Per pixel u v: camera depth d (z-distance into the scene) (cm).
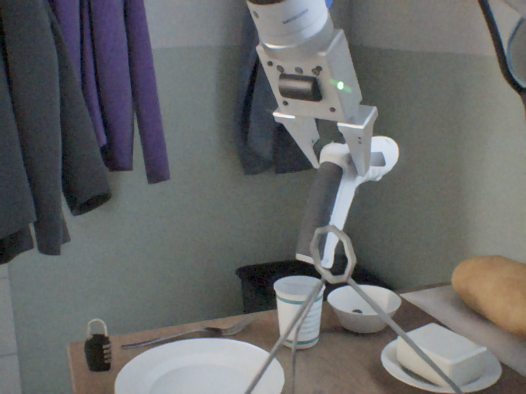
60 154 127.2
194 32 162.2
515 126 119.1
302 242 69.3
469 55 129.3
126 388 81.2
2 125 123.2
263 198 178.6
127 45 147.4
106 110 141.0
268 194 178.8
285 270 179.8
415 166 151.5
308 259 69.5
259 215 179.4
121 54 139.4
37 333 166.8
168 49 161.1
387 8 156.4
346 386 84.2
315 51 57.9
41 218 125.3
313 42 57.3
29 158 125.5
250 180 176.2
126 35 147.4
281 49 57.6
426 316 103.5
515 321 93.7
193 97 165.9
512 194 121.6
